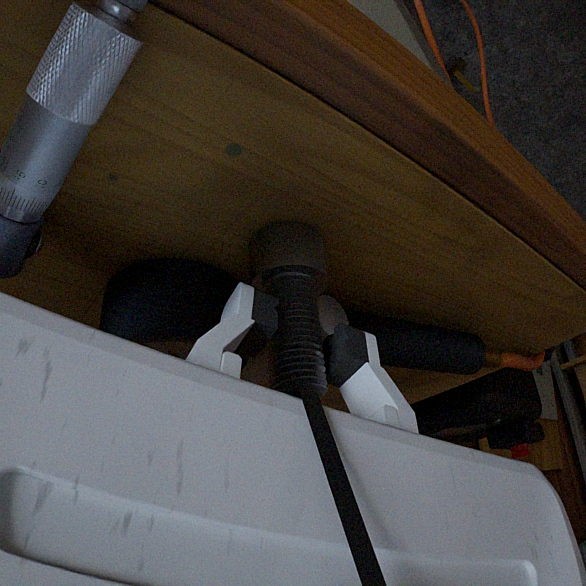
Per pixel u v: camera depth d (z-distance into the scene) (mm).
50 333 93
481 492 125
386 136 139
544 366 1592
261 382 329
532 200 172
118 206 157
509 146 190
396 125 135
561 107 1182
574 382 1998
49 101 85
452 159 150
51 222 160
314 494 99
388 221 177
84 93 87
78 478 76
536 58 1038
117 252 180
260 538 88
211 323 176
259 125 132
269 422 107
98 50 82
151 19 99
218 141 136
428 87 142
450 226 183
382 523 102
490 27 965
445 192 164
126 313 172
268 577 83
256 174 150
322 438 107
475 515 118
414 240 190
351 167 150
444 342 252
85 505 76
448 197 167
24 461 73
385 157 147
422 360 246
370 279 215
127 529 77
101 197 152
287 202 163
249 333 146
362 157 147
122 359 98
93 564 69
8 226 98
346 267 204
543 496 137
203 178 149
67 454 78
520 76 1091
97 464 80
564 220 199
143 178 146
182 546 79
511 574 111
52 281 194
